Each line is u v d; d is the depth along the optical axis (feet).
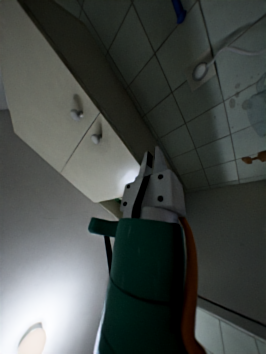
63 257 2.916
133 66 1.250
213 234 1.458
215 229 1.489
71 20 0.941
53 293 2.522
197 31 0.897
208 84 1.114
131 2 0.916
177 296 0.186
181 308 0.191
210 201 1.870
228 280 1.046
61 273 2.769
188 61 1.052
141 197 0.328
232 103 1.142
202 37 0.910
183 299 0.193
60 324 2.435
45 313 2.309
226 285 1.029
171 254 0.226
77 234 3.390
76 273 3.034
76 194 3.748
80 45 0.941
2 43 0.782
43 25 0.672
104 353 0.165
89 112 0.945
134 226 0.268
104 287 3.519
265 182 1.500
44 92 0.967
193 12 0.836
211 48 0.938
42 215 2.832
